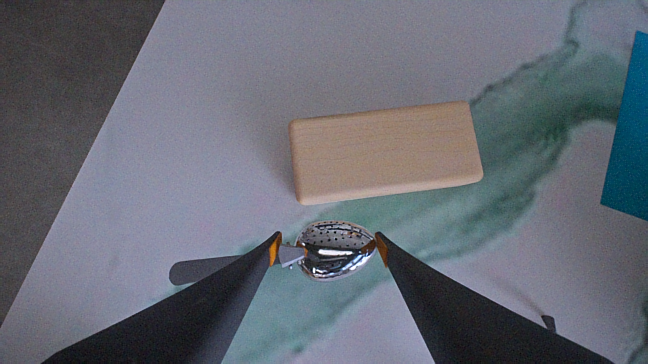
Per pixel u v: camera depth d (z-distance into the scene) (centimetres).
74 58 106.9
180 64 26.8
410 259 12.9
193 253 24.3
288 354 23.4
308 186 21.4
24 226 97.7
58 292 23.6
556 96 27.4
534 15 28.6
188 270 18.5
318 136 22.0
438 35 28.0
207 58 26.9
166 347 6.7
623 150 26.8
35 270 23.8
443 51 27.8
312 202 21.8
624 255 25.4
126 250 24.2
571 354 6.4
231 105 26.3
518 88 27.4
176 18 27.4
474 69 27.6
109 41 108.3
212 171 25.4
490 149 26.5
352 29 27.8
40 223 98.0
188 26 27.3
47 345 23.0
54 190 99.7
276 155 25.8
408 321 24.1
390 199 25.5
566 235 25.5
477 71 27.6
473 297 9.2
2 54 106.3
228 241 24.6
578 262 25.2
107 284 23.8
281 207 25.1
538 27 28.5
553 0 28.9
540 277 24.9
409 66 27.4
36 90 104.7
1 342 22.9
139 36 108.9
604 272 25.2
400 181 21.7
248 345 23.4
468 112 22.7
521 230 25.5
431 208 25.5
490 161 26.3
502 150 26.5
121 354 6.4
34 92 104.5
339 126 22.2
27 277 23.7
